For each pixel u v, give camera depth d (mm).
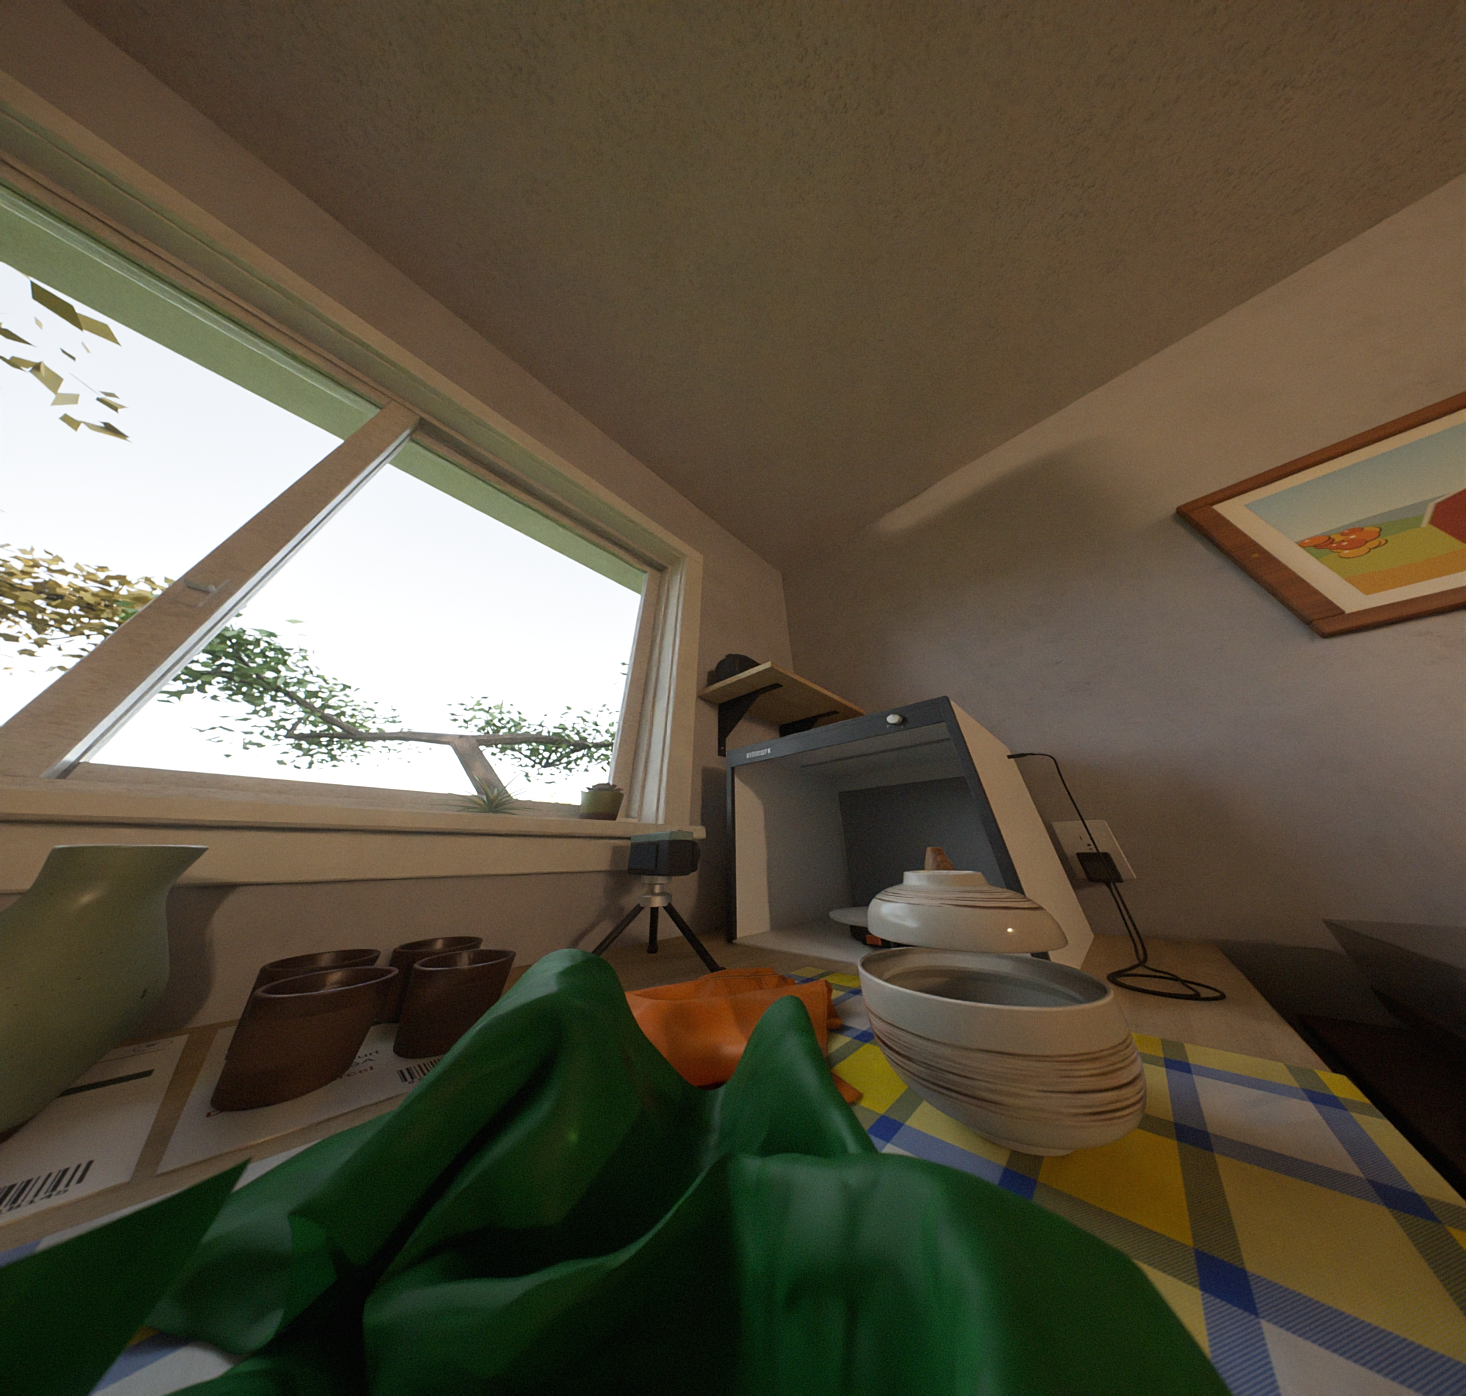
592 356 880
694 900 658
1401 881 448
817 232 709
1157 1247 120
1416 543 530
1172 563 712
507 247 722
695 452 1092
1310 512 610
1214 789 570
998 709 814
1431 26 537
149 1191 147
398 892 404
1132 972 399
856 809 890
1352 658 534
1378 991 394
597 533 969
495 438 759
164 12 519
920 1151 160
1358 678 524
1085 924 555
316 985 252
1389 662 512
